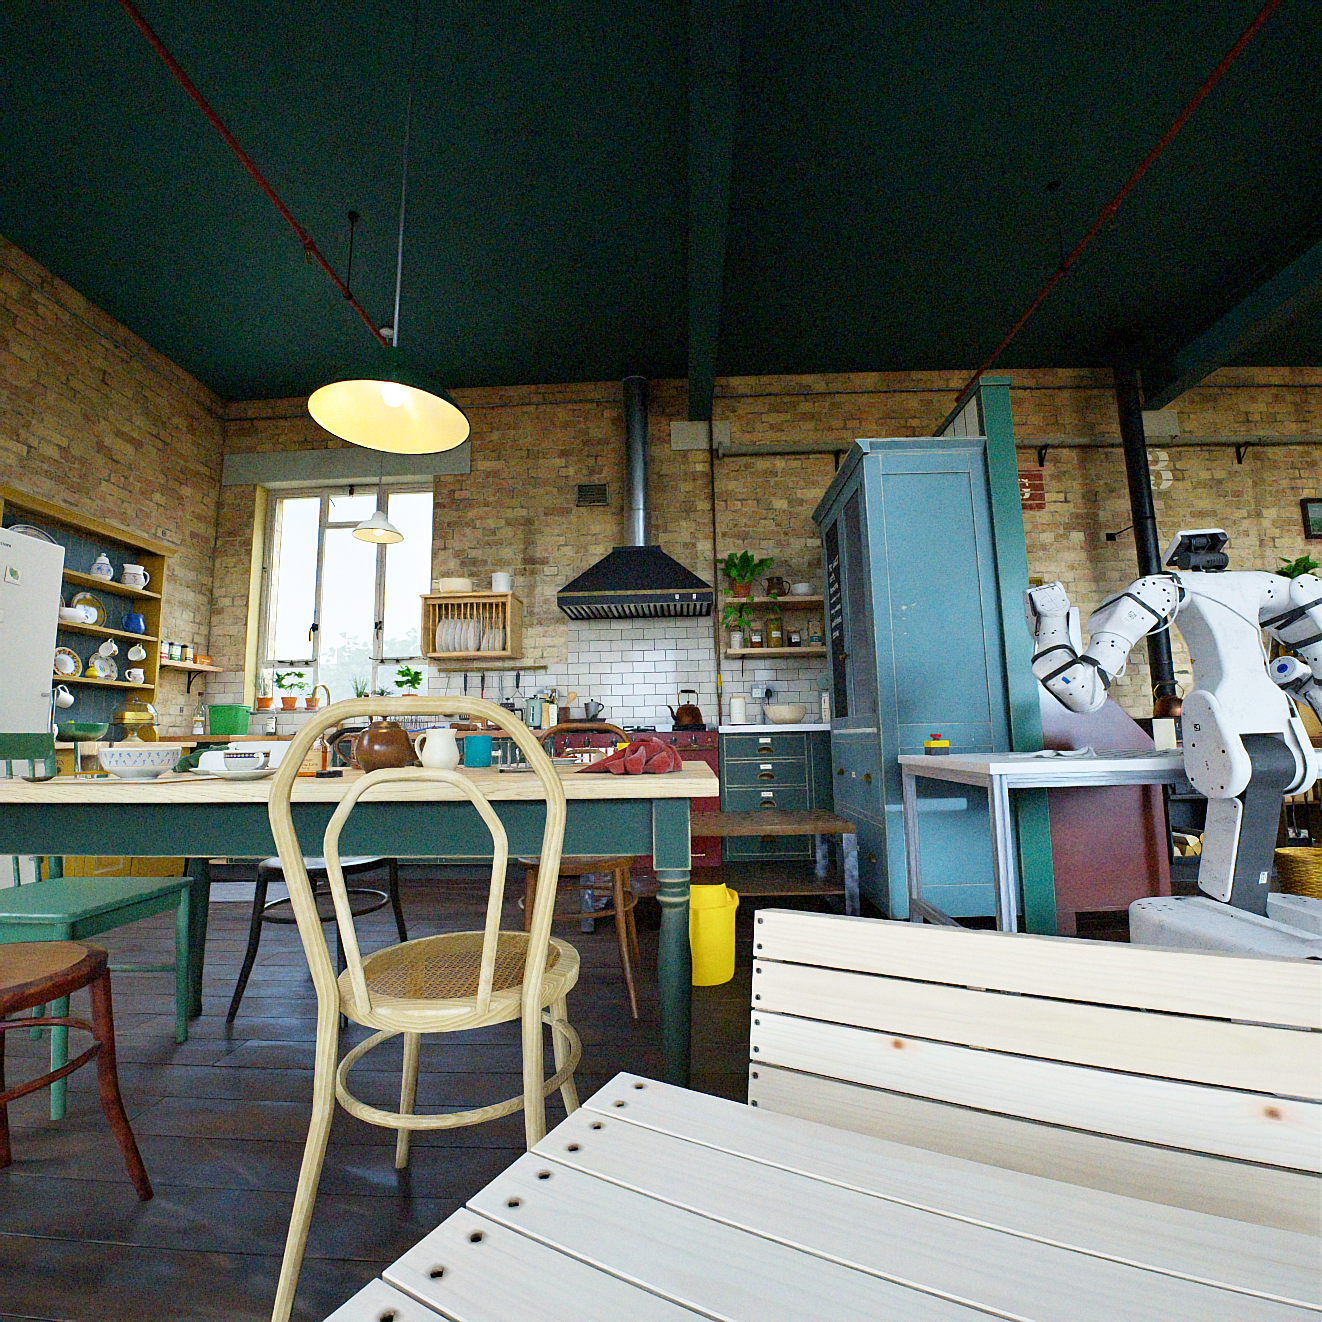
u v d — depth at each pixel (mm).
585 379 4743
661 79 2528
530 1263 353
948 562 2728
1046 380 4647
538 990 909
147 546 3841
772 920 862
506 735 3866
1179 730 3689
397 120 2666
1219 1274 323
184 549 4422
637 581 4110
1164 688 3958
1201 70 2455
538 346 4322
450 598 4350
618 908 1961
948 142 2821
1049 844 2542
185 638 4418
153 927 2841
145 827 1264
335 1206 1100
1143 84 2525
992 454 2742
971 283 3757
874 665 2715
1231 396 4584
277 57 2373
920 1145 710
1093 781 1660
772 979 840
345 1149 1264
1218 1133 595
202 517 4600
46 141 2643
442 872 3863
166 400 4268
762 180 3028
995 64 2463
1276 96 2547
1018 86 2552
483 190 3047
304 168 2877
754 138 2802
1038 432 4604
